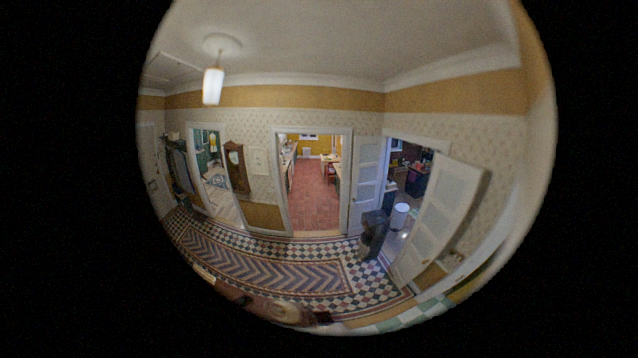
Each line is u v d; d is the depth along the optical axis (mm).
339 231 2014
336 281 820
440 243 521
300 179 4196
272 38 667
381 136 1880
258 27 504
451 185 680
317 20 551
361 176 1841
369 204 1922
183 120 956
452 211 578
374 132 1968
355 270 1056
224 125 1324
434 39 574
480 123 582
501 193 287
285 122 1607
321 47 882
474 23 271
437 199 790
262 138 1524
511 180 236
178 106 866
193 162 1065
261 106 1497
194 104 1067
